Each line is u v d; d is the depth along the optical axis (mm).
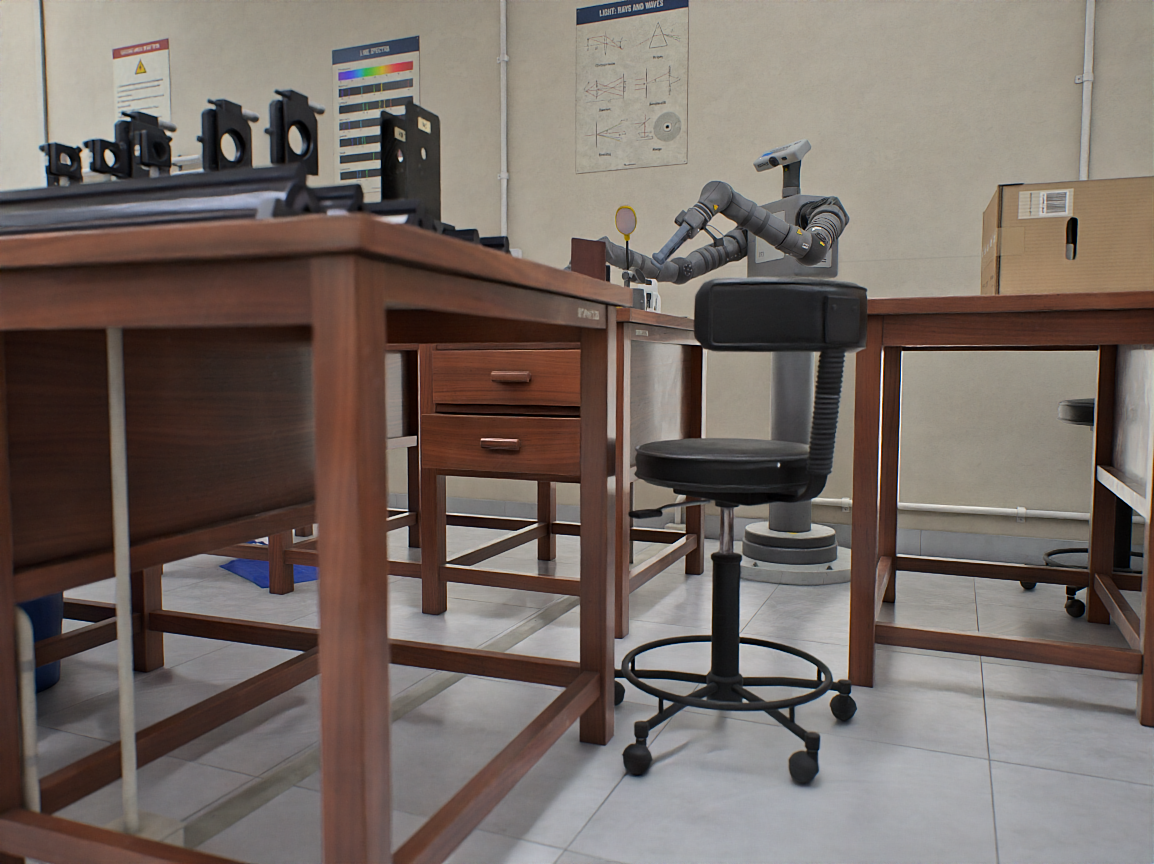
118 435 1241
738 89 3616
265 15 4534
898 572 3168
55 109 5175
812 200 2996
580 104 3887
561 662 1768
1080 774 1606
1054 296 1815
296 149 4510
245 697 1622
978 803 1497
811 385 3150
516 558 3388
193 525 1530
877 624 2030
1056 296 1814
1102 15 3104
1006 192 1943
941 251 3355
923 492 3434
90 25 5022
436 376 2541
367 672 938
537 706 1920
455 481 4262
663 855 1337
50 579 1237
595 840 1379
